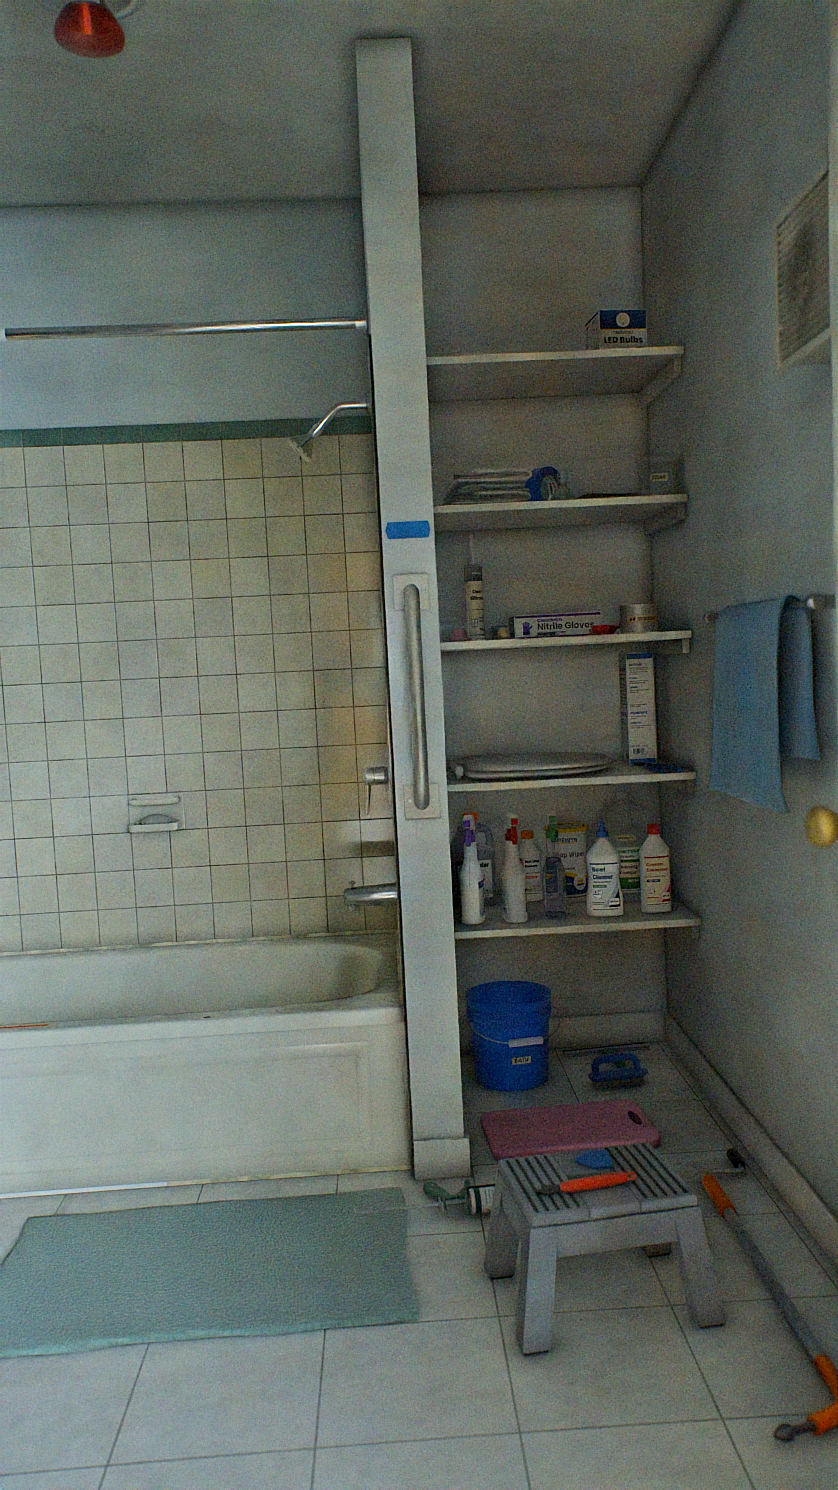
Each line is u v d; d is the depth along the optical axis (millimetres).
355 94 2660
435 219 3248
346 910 3378
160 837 3341
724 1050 2859
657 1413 1785
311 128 2814
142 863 3345
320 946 3283
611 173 3165
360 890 2975
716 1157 2650
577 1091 3083
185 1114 2642
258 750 3334
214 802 3339
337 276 3249
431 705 2537
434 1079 2600
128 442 3256
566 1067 3264
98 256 3221
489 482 2928
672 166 2923
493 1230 2173
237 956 3292
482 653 3344
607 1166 2118
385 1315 2062
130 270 3227
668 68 2621
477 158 3025
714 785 2443
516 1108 2988
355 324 2536
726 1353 1925
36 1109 2627
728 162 2487
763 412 2338
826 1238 2205
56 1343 2035
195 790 3336
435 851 2562
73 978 3277
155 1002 3285
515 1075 3096
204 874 3354
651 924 2993
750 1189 2489
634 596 3348
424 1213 2450
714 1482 1637
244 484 3275
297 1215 2451
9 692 3294
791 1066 2377
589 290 3279
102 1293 2195
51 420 3249
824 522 2051
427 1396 1850
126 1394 1898
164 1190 2624
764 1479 1639
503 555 3325
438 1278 2193
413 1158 2720
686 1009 3211
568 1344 1968
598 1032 3429
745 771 2237
